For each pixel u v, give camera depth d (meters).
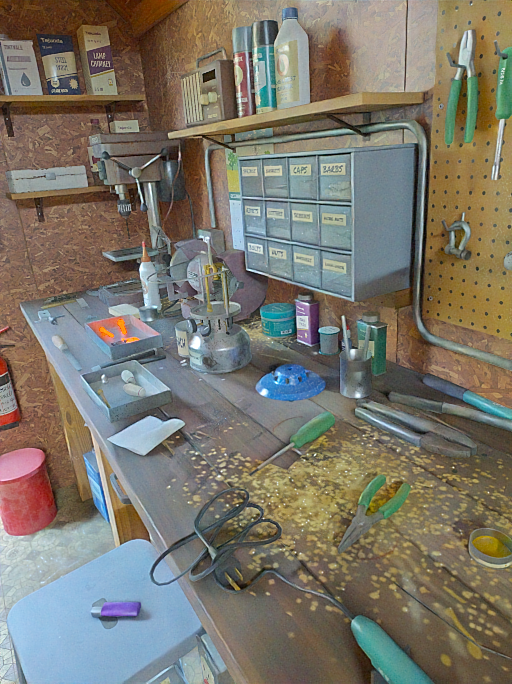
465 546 0.598
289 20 1.025
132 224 2.106
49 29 1.768
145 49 1.896
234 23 1.347
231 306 1.168
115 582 0.899
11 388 1.941
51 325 1.577
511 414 0.832
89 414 0.987
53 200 1.922
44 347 1.429
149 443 0.841
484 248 0.833
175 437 0.882
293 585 0.545
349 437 0.842
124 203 1.715
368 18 0.957
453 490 0.695
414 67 0.895
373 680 0.418
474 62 0.771
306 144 1.208
